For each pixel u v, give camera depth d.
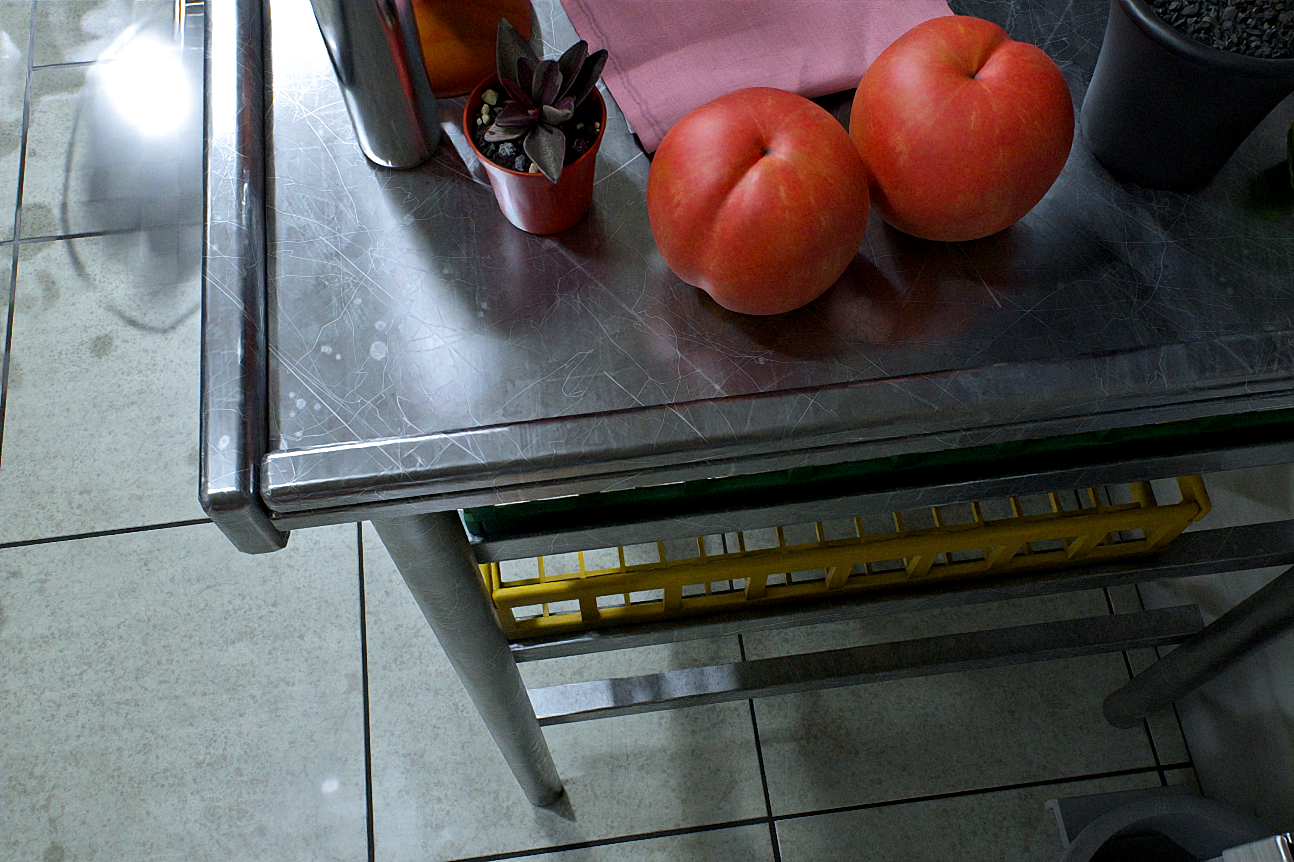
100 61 1.683
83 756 1.307
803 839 1.268
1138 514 0.858
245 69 0.539
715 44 0.552
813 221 0.446
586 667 1.342
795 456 0.483
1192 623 1.153
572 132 0.488
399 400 0.492
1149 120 0.495
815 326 0.505
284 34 0.568
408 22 0.474
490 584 0.843
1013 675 1.336
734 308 0.479
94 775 1.299
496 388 0.494
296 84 0.556
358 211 0.528
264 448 0.479
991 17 0.570
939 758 1.301
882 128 0.471
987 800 1.284
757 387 0.493
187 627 1.363
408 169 0.537
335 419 0.488
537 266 0.517
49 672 1.343
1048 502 1.417
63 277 1.546
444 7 0.534
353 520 0.483
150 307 1.528
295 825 1.277
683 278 0.485
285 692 1.333
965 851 1.263
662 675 1.135
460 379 0.495
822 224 0.448
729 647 1.350
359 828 1.275
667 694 1.128
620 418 0.468
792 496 0.733
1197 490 0.865
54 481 1.434
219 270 0.496
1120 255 0.517
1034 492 0.731
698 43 0.553
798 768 1.298
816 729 1.314
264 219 0.526
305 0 0.576
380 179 0.535
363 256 0.519
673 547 1.397
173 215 1.582
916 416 0.469
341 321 0.507
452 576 0.626
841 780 1.292
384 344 0.502
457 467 0.461
